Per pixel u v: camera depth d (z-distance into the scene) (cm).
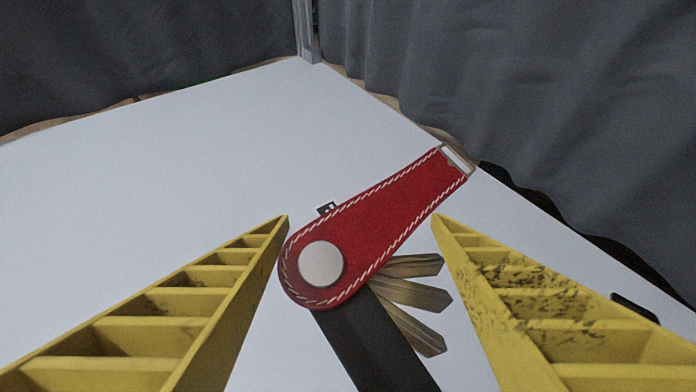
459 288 9.2
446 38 50.6
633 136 37.1
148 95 215.2
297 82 76.4
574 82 39.6
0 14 49.4
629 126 37.5
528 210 49.3
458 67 53.1
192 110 66.9
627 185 38.4
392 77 69.1
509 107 48.1
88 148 57.4
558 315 7.3
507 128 50.7
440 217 12.4
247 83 75.5
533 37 40.2
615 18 33.7
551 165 47.7
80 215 46.6
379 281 12.1
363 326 10.6
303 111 67.5
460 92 55.7
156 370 5.3
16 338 34.6
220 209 48.0
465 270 8.6
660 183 36.4
